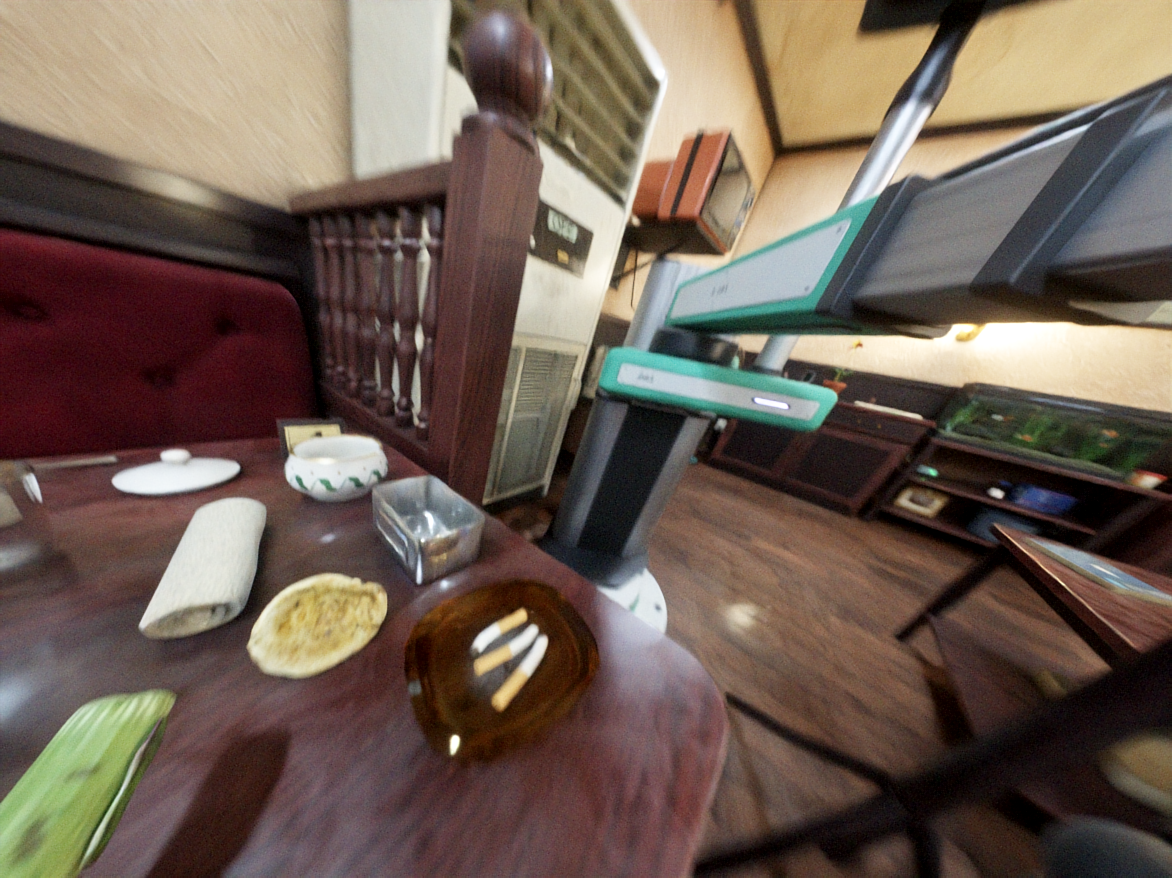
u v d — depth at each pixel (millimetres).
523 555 297
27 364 468
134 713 100
